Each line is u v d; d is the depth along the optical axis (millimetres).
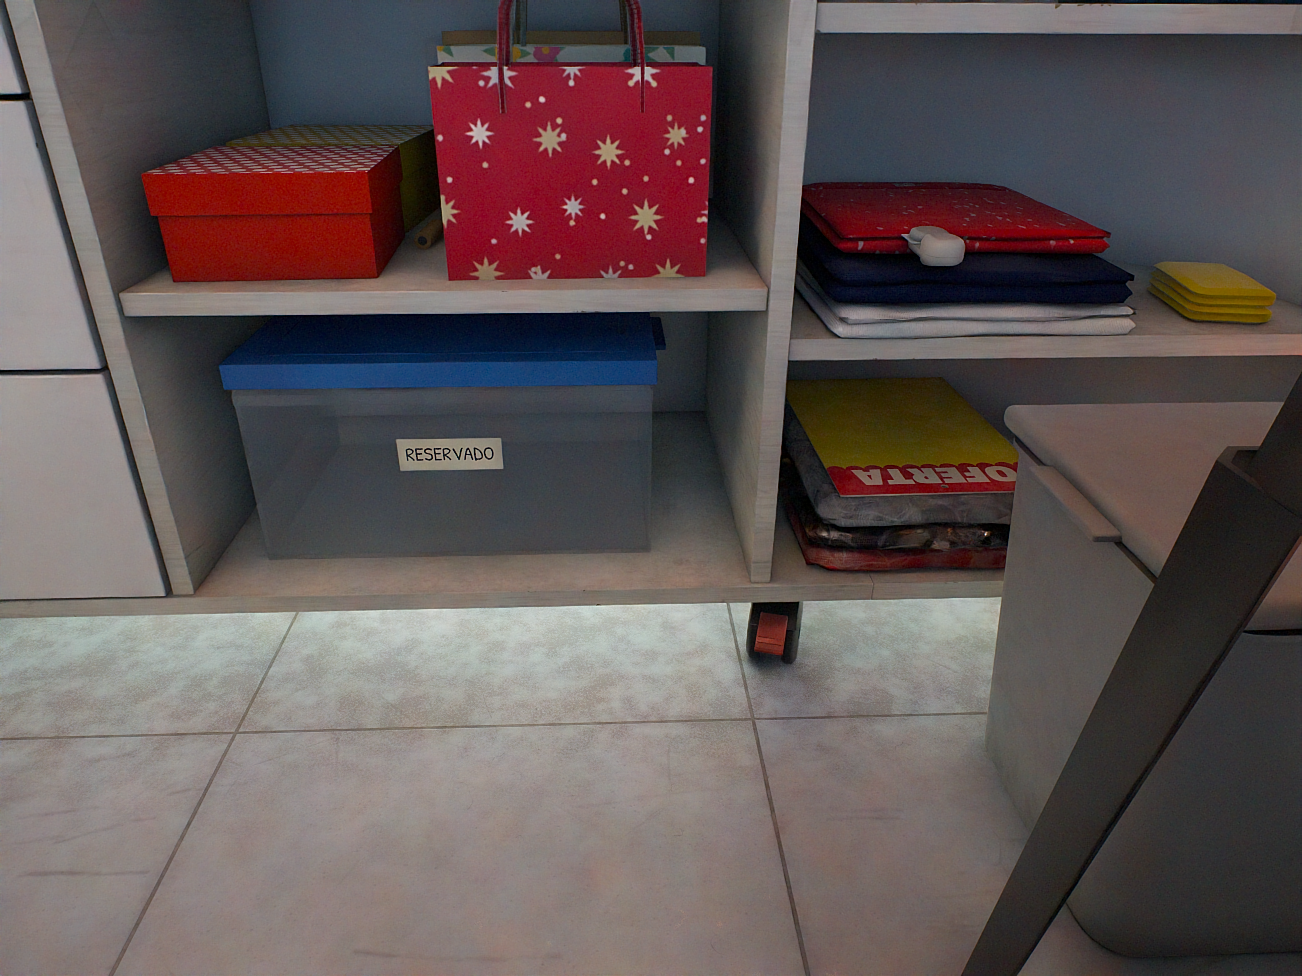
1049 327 702
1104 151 909
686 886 642
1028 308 697
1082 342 709
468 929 611
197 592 779
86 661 864
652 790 722
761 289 679
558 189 671
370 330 818
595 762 749
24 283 644
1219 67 815
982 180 985
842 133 999
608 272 702
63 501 724
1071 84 908
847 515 783
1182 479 553
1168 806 519
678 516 901
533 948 598
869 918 619
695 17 942
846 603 954
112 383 691
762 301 683
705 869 655
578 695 823
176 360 750
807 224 829
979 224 728
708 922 616
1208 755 494
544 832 684
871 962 590
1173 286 768
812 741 771
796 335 706
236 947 598
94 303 657
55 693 823
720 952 596
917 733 780
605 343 787
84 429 696
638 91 644
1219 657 350
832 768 743
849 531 800
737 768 743
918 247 679
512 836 680
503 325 833
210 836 680
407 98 966
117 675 846
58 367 673
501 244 687
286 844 673
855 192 852
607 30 944
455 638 898
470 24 937
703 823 692
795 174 636
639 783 728
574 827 688
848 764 747
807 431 911
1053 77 914
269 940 603
